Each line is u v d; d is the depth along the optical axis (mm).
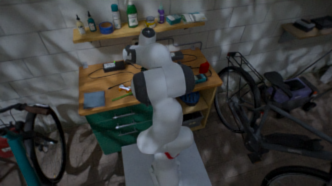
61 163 1886
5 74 1537
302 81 2454
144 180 1069
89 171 1903
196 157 1164
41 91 1756
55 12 1319
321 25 1918
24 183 1818
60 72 1670
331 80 2781
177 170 1033
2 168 1906
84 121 2234
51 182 1536
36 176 1311
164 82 600
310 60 2708
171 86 606
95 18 1426
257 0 1728
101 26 1403
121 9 1434
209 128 2261
